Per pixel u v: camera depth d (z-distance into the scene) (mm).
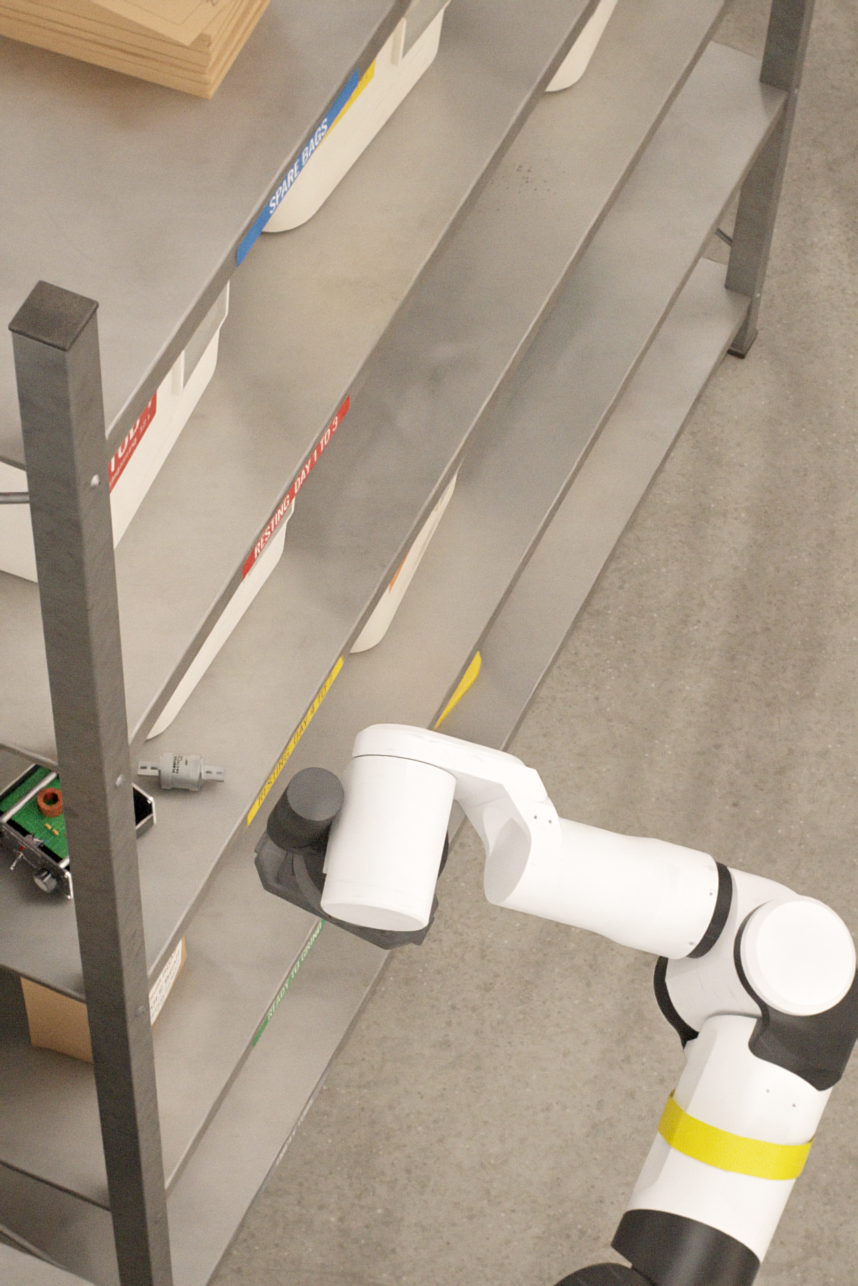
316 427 2667
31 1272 2895
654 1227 2269
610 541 4051
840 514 4223
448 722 3926
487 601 3559
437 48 2843
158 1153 3134
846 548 4199
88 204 2291
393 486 3098
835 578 4178
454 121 2819
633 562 4180
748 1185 2284
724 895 2342
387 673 3514
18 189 2295
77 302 2071
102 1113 3028
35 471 2187
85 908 2692
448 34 2864
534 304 3200
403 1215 3762
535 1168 3794
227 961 3352
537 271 3219
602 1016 3886
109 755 2483
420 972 3906
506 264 3222
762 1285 3734
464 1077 3845
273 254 2747
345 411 2711
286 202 2718
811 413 4294
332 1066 3846
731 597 4160
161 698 2556
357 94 2702
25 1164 3242
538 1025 3878
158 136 2320
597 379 3698
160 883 2898
